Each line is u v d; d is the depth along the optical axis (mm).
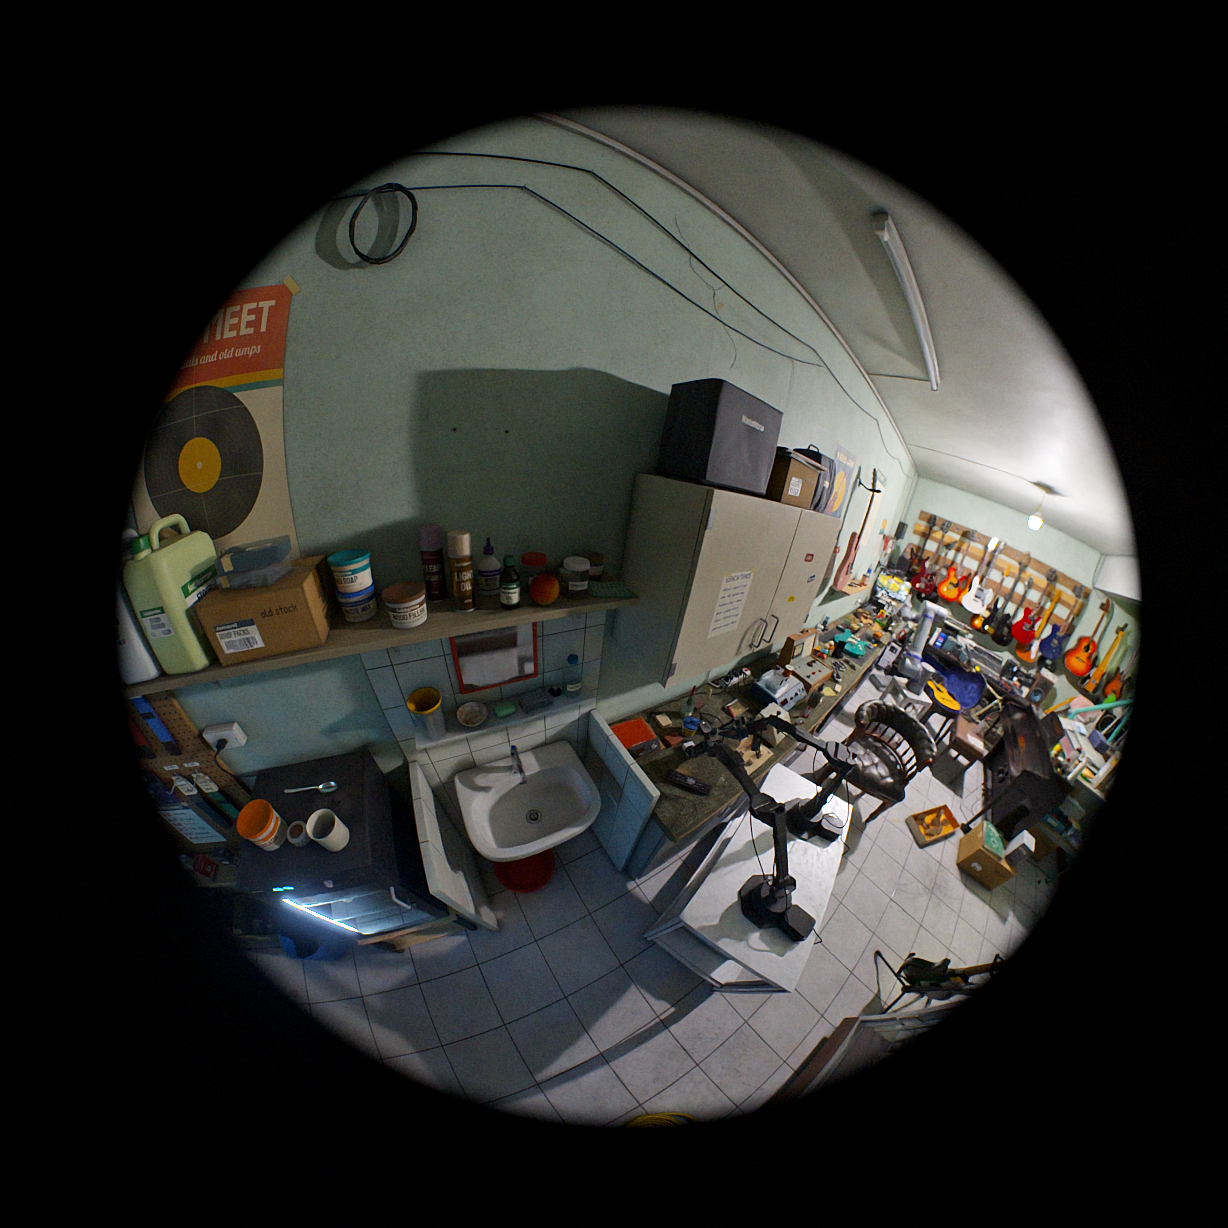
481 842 774
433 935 814
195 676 245
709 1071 464
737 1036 602
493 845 855
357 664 628
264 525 374
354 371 360
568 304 504
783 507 810
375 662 651
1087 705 1195
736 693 1684
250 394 249
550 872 1229
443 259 323
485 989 714
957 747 1834
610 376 655
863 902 1129
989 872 944
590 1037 606
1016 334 336
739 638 1020
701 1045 580
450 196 236
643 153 286
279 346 241
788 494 868
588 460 748
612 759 1128
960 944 677
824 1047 438
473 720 838
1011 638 2236
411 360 413
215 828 396
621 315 575
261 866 299
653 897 1248
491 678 877
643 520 852
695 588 749
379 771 729
